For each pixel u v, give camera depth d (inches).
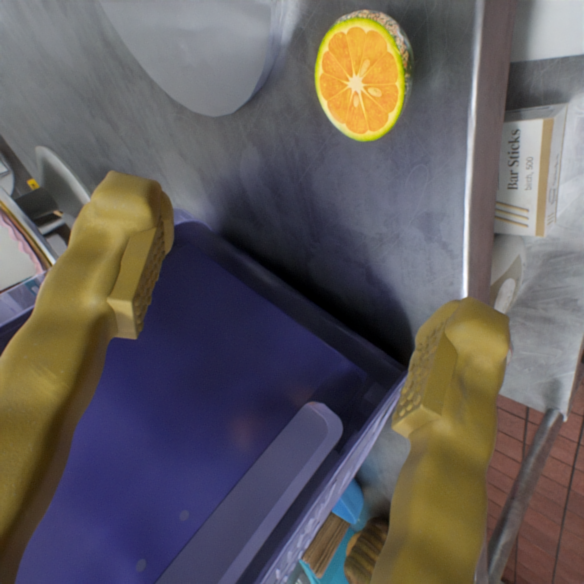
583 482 65.35
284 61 10.43
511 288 35.94
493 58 8.00
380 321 14.17
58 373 3.27
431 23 7.77
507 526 39.31
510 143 30.99
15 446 2.94
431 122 8.77
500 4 7.58
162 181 19.22
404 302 12.72
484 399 4.13
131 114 17.36
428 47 8.01
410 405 4.06
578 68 28.32
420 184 9.81
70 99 20.50
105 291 3.71
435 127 8.78
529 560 90.26
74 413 3.40
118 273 3.85
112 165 22.07
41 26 18.00
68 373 3.29
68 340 3.43
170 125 15.83
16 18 19.07
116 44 15.06
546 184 31.08
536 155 30.38
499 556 37.87
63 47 17.82
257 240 16.57
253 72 10.70
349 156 10.75
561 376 43.67
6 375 3.19
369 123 8.50
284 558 11.44
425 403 3.86
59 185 27.40
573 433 60.54
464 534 3.34
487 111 8.50
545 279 38.19
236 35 10.40
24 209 27.17
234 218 16.76
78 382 3.32
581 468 63.79
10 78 24.05
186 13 11.15
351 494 24.50
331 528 29.13
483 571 22.90
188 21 11.26
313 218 13.27
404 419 4.11
